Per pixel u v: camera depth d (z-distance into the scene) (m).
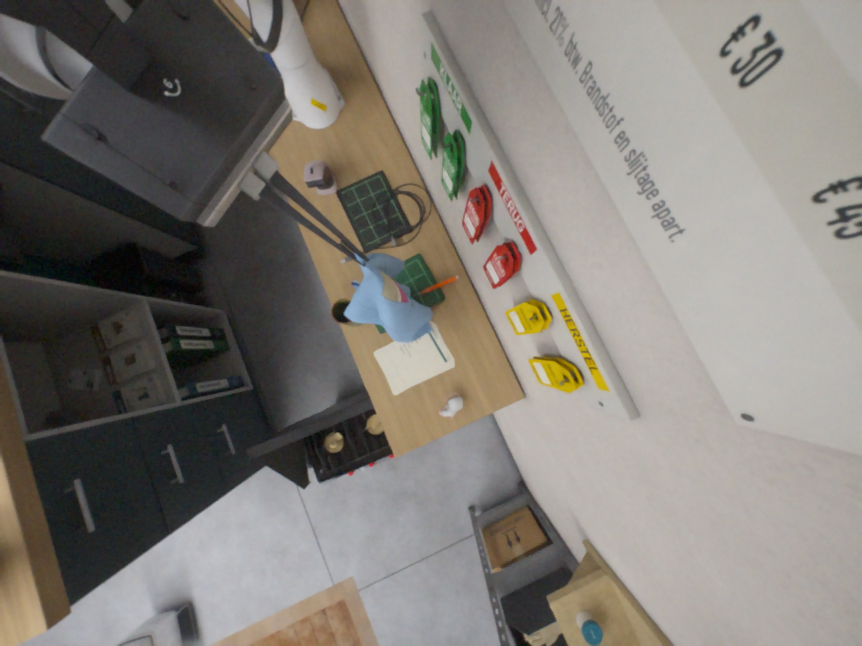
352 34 0.756
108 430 0.772
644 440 0.274
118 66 0.102
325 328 1.553
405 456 1.477
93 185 1.050
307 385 1.519
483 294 0.615
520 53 0.213
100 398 1.009
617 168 0.173
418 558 1.422
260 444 0.776
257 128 0.143
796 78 0.095
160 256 1.363
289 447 0.975
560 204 0.243
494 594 0.931
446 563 1.419
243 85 0.128
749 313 0.138
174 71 0.115
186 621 1.392
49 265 1.170
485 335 0.646
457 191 0.431
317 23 0.738
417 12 0.344
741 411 0.163
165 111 0.118
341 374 1.525
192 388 1.110
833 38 0.085
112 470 0.743
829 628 0.173
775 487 0.167
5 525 0.556
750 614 0.236
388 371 0.635
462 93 0.300
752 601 0.227
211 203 0.152
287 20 0.494
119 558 0.684
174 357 1.184
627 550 0.445
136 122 0.115
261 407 1.496
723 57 0.109
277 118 0.153
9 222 0.762
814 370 0.123
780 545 0.181
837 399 0.120
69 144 0.108
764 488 0.174
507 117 0.262
